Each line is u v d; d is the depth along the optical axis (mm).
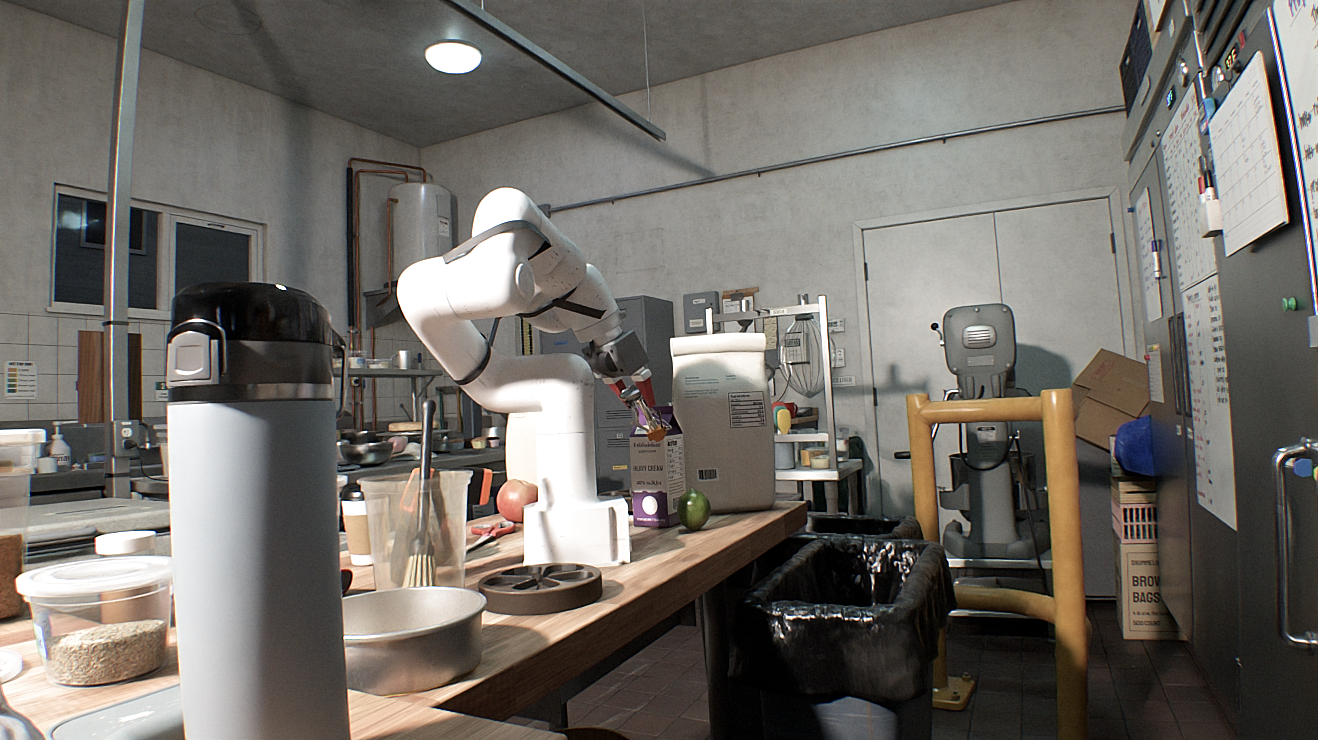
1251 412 1435
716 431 1329
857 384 4658
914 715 1117
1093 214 4102
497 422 5882
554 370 988
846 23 4563
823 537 1602
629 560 964
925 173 4524
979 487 3110
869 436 4600
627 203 5437
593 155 5583
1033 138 4256
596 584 788
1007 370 3075
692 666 3010
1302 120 1016
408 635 534
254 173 4874
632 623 785
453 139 6200
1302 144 1030
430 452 821
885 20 4537
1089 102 4123
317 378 358
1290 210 1124
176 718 391
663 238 5297
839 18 4496
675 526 1222
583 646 698
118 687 489
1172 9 1805
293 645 331
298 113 5227
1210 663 1958
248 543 324
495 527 1253
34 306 3571
